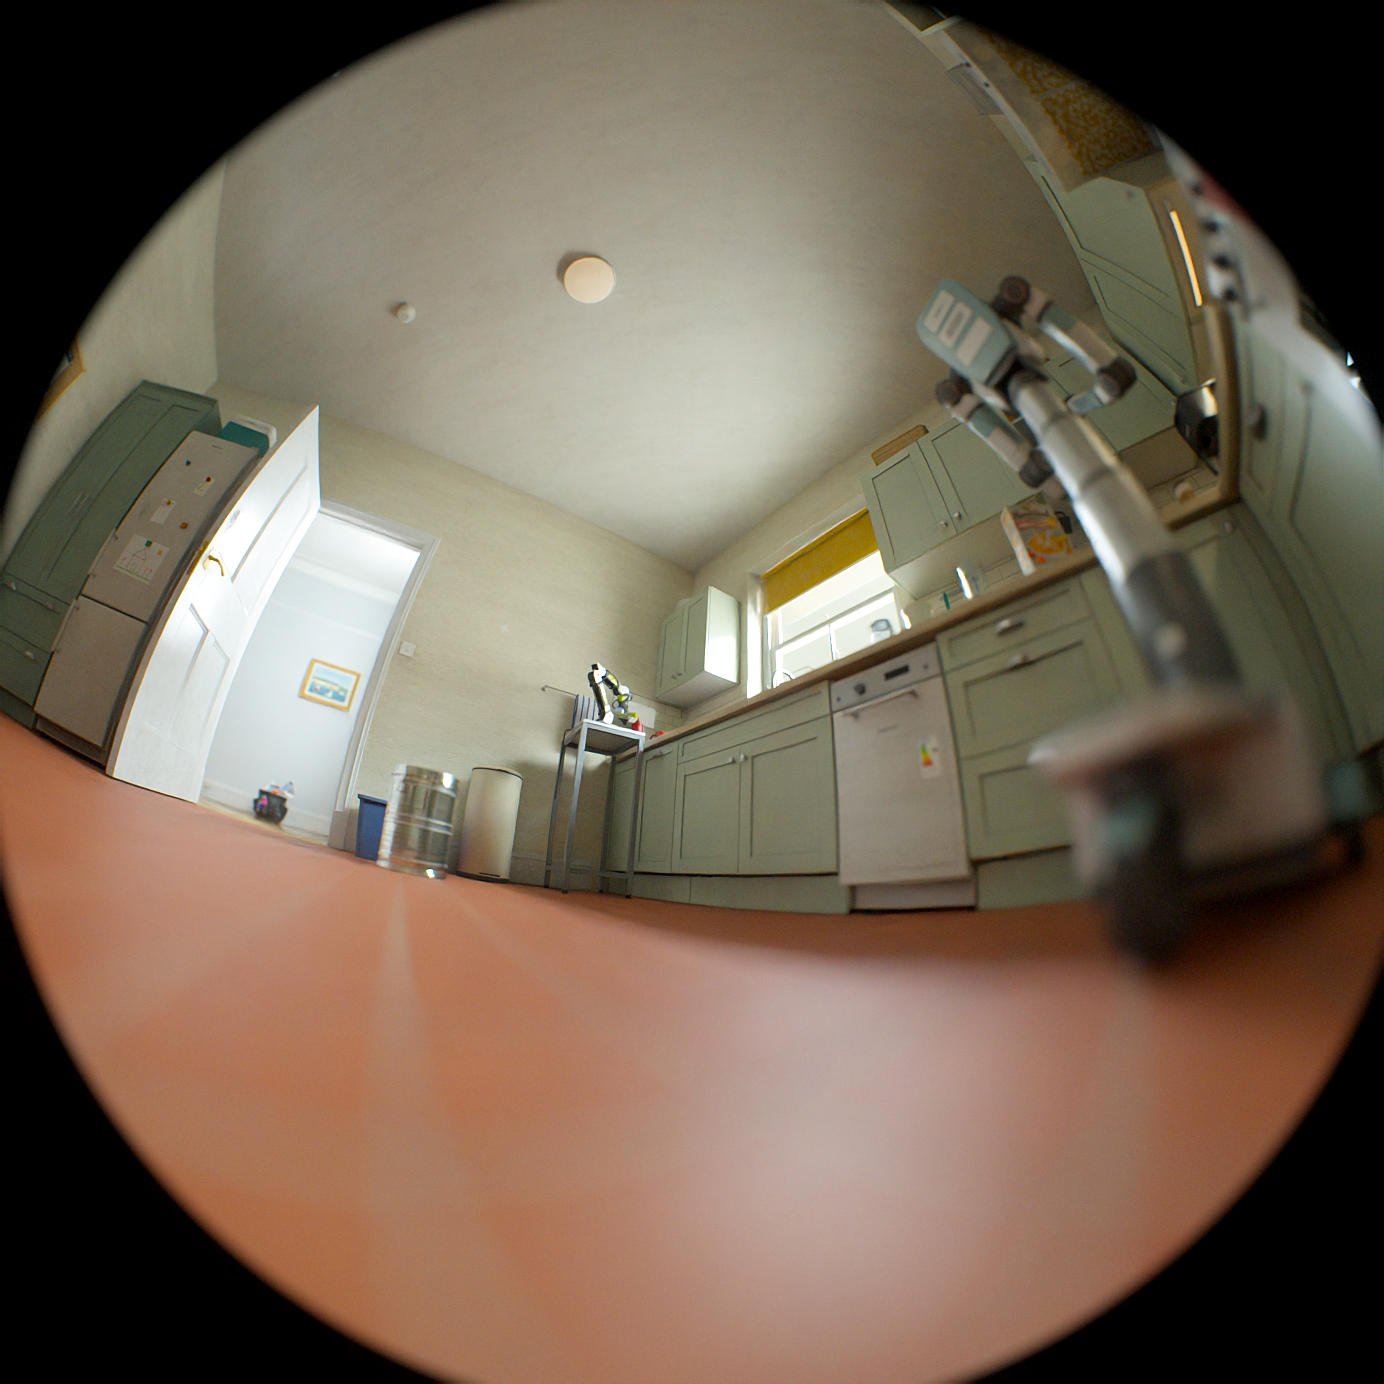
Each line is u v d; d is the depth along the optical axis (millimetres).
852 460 2740
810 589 2957
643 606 3617
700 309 1871
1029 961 351
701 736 2211
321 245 987
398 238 1162
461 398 2304
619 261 1581
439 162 821
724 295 1784
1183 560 396
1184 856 214
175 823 503
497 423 2542
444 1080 129
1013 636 1081
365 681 3945
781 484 3094
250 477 1138
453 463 2798
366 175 717
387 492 2401
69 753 492
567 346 2061
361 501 2261
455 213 1136
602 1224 64
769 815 1696
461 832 2234
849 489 2695
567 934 666
